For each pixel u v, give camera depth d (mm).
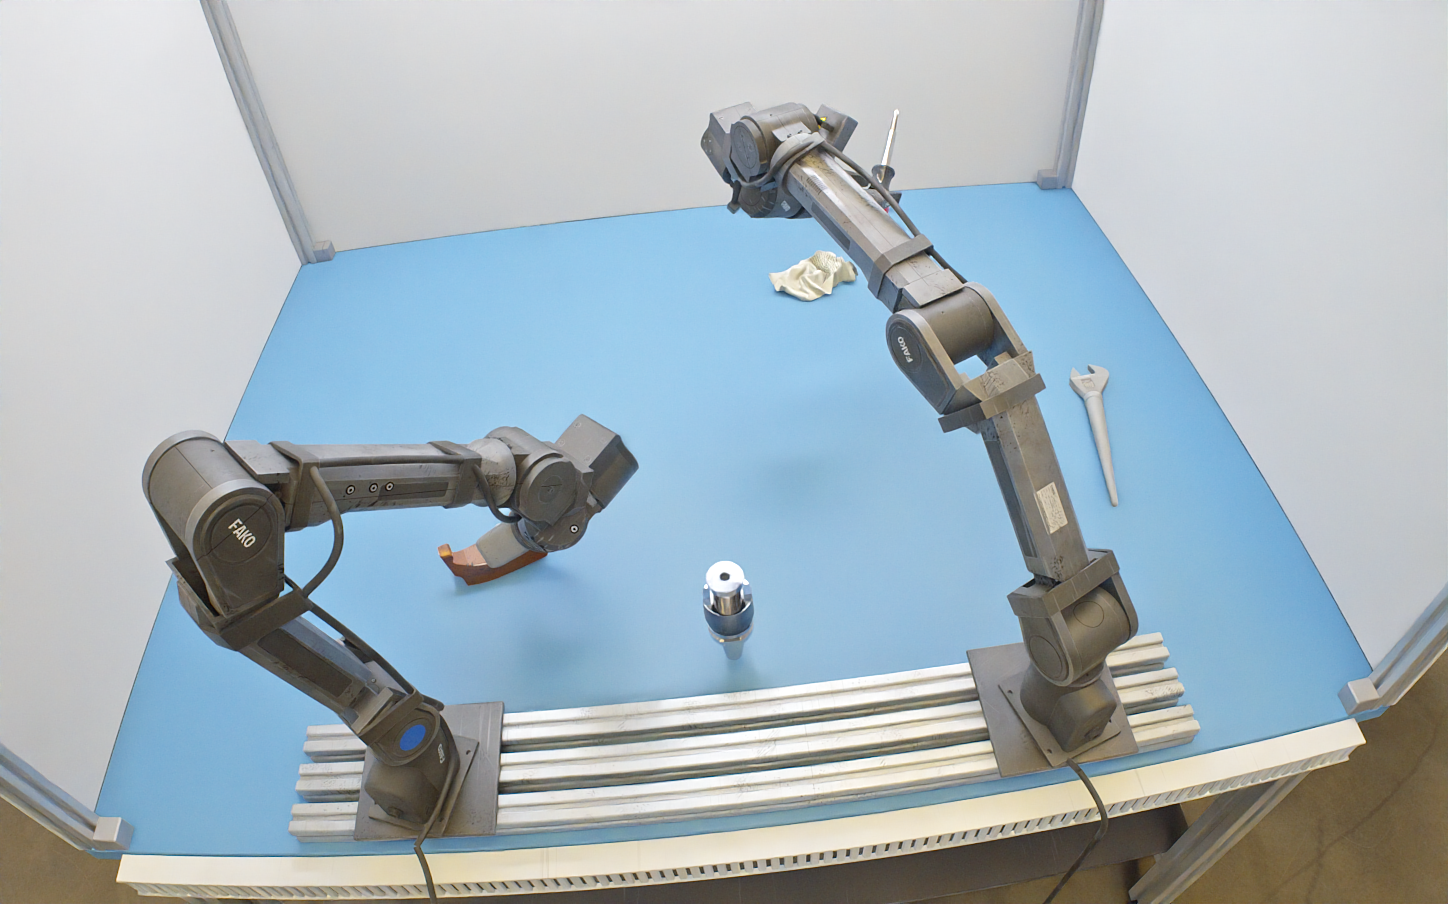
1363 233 818
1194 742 825
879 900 1248
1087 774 812
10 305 770
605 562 1024
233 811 811
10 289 771
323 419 1218
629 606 980
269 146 1342
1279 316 992
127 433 966
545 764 824
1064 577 714
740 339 1295
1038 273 1381
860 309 1332
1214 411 1149
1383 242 790
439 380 1264
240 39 1237
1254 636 903
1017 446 699
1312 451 953
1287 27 880
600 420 1190
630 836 796
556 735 840
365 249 1530
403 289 1432
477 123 1399
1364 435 856
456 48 1305
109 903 1441
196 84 1157
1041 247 1432
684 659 930
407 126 1385
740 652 916
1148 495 1053
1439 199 701
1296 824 1478
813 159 824
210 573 488
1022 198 1542
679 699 863
